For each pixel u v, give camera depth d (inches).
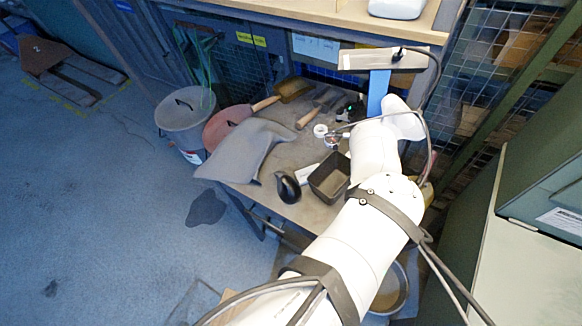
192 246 63.01
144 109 96.57
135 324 54.50
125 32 89.11
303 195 30.30
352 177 13.56
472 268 24.70
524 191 21.76
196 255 61.58
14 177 84.15
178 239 64.52
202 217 67.12
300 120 34.36
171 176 76.45
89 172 81.40
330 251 8.01
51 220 72.53
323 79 54.76
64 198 76.55
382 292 46.90
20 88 116.38
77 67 114.79
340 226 9.04
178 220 67.63
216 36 46.39
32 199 77.82
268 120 37.31
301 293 6.80
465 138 46.76
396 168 12.76
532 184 20.83
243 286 56.27
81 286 60.62
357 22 18.17
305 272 7.22
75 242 67.57
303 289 6.91
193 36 63.23
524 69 29.64
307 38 38.06
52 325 56.40
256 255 59.84
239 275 57.71
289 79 40.81
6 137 96.90
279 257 58.94
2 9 126.23
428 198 43.21
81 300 58.75
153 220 68.55
